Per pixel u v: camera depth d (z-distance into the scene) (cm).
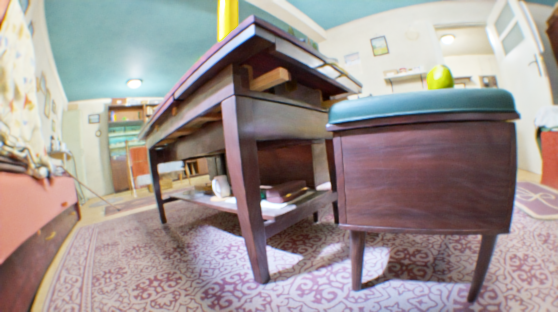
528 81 82.5
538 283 16.5
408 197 29.4
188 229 94.2
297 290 43.7
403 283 38.7
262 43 32.1
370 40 231.5
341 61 269.5
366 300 36.3
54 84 140.5
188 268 55.8
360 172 33.5
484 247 23.2
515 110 15.6
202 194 94.3
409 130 27.5
